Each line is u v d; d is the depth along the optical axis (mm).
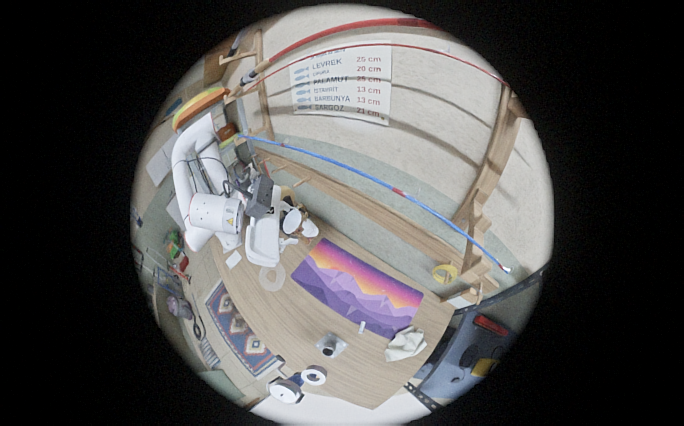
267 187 232
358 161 347
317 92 248
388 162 293
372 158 314
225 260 558
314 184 511
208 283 1166
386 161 294
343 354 340
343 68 167
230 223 229
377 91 180
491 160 106
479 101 69
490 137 95
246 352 715
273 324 403
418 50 65
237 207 239
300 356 325
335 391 210
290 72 220
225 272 517
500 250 165
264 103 363
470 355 152
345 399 174
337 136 331
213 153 346
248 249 229
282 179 747
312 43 123
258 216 231
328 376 268
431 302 438
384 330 394
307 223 338
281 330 391
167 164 740
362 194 395
